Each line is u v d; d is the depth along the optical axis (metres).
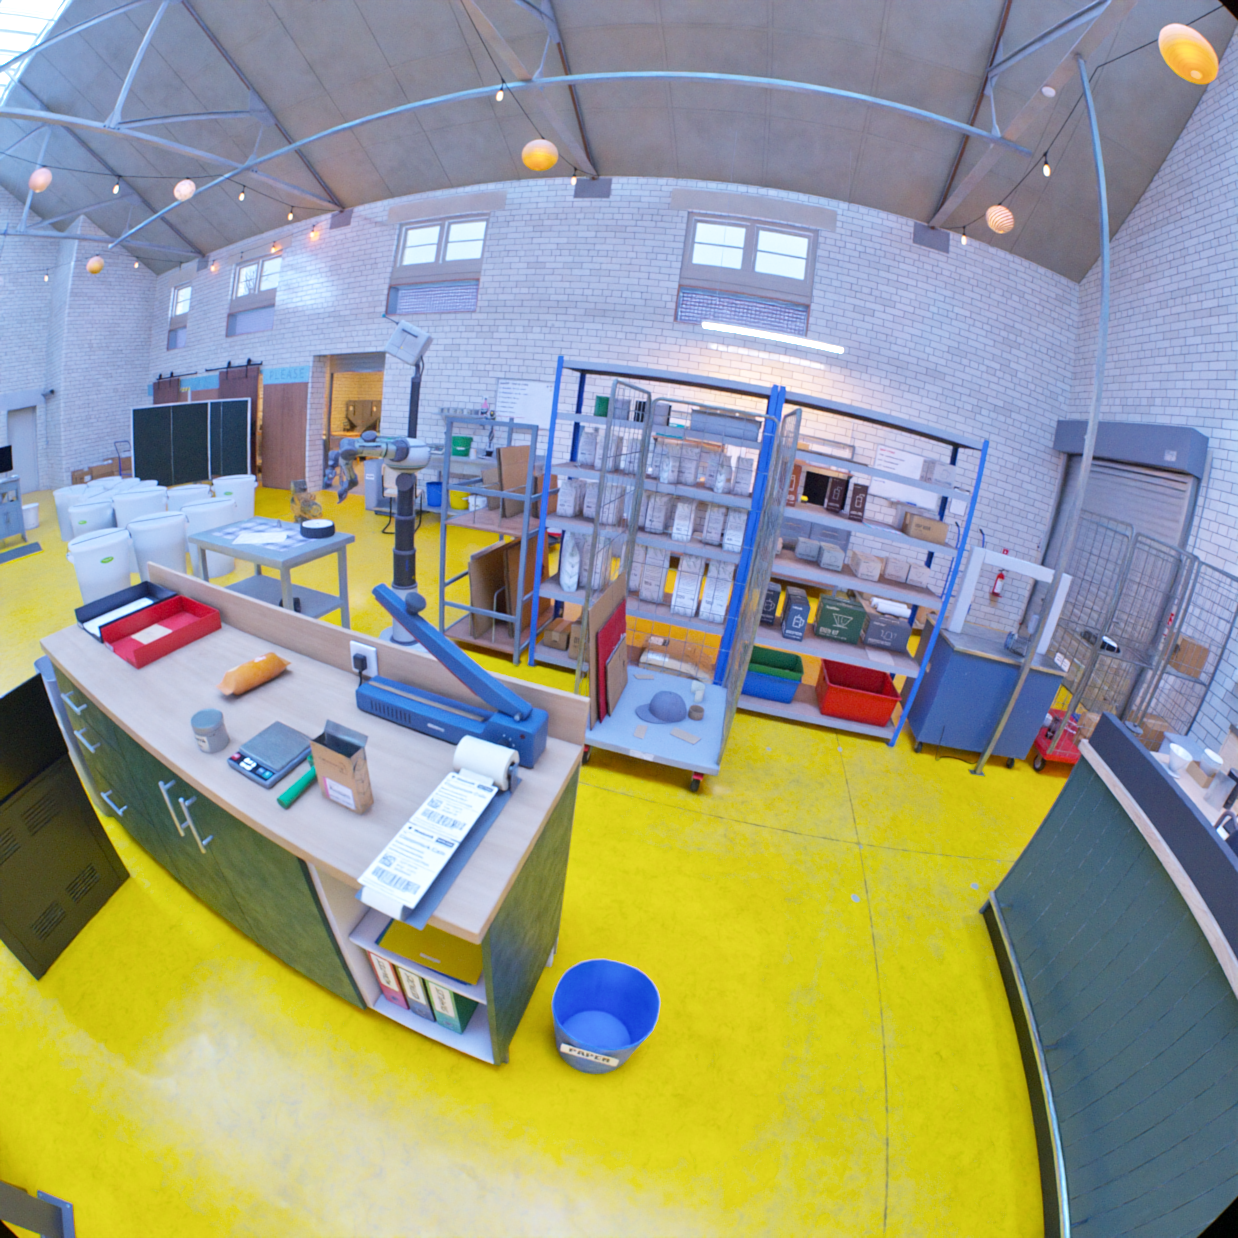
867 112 3.108
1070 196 2.757
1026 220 3.410
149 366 7.877
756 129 3.803
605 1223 0.631
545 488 2.894
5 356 4.745
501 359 6.125
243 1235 0.329
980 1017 1.135
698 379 2.491
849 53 2.505
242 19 2.056
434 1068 1.003
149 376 7.960
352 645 1.220
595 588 3.242
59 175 3.205
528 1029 1.183
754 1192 0.705
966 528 2.339
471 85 3.685
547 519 2.973
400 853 0.718
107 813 1.379
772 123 3.662
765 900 1.751
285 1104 0.751
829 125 3.448
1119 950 0.768
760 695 3.068
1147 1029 0.499
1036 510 4.933
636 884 1.794
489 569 3.424
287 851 0.784
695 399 5.722
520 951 0.948
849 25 2.192
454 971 0.903
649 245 5.202
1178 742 1.848
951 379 4.797
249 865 0.882
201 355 7.372
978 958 1.387
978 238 4.028
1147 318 2.651
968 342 4.577
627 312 5.559
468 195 5.415
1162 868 0.741
